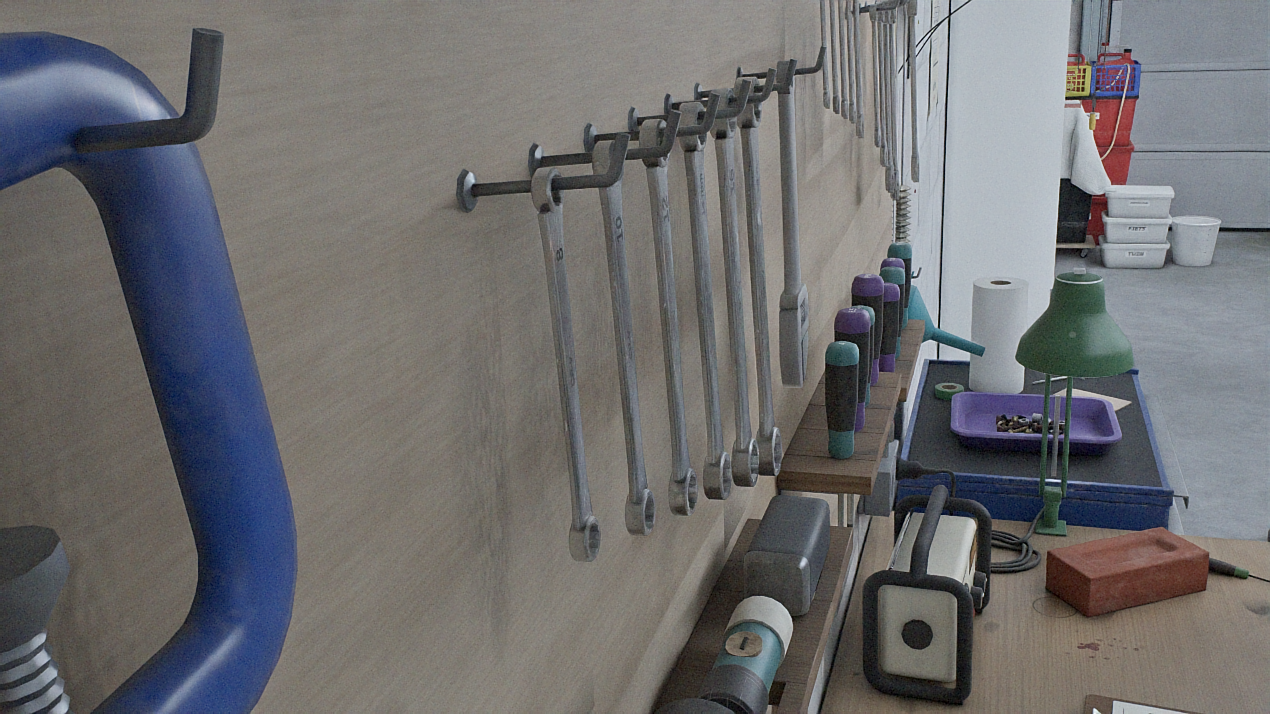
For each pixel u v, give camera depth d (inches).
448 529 15.51
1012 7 150.21
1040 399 96.19
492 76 16.17
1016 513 84.90
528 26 17.29
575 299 19.72
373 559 13.67
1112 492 82.63
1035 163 154.66
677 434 20.78
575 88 19.26
